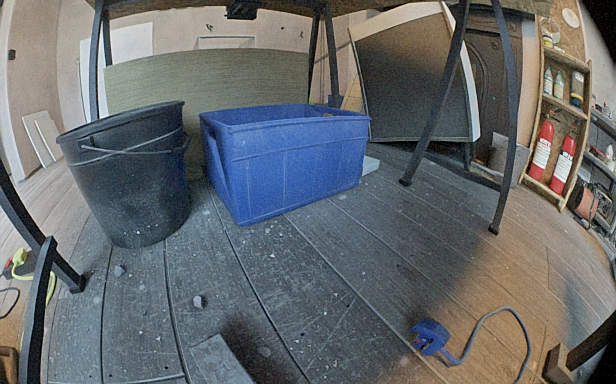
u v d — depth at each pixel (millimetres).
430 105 734
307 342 228
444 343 156
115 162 255
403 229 430
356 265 346
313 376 185
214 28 1841
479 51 718
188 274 321
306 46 2485
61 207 473
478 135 783
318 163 474
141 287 281
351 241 403
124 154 260
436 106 450
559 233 295
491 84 752
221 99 624
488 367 121
